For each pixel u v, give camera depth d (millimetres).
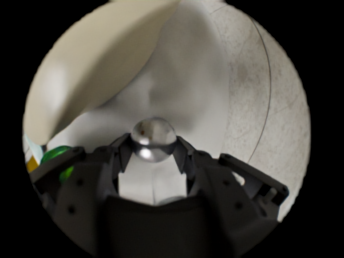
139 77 68
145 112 86
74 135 72
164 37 50
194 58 67
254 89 62
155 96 81
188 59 67
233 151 136
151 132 58
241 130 108
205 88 87
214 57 68
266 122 59
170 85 78
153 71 68
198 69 75
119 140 58
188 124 106
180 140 74
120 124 85
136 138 60
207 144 134
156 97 81
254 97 67
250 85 66
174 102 88
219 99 98
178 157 71
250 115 84
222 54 66
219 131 127
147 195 177
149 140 57
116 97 71
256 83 55
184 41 55
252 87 64
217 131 126
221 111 109
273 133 50
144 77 69
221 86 90
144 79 70
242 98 88
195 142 124
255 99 67
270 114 50
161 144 59
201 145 131
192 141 121
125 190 149
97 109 70
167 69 70
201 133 118
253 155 88
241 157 116
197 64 71
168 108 90
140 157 64
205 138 125
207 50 63
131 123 88
